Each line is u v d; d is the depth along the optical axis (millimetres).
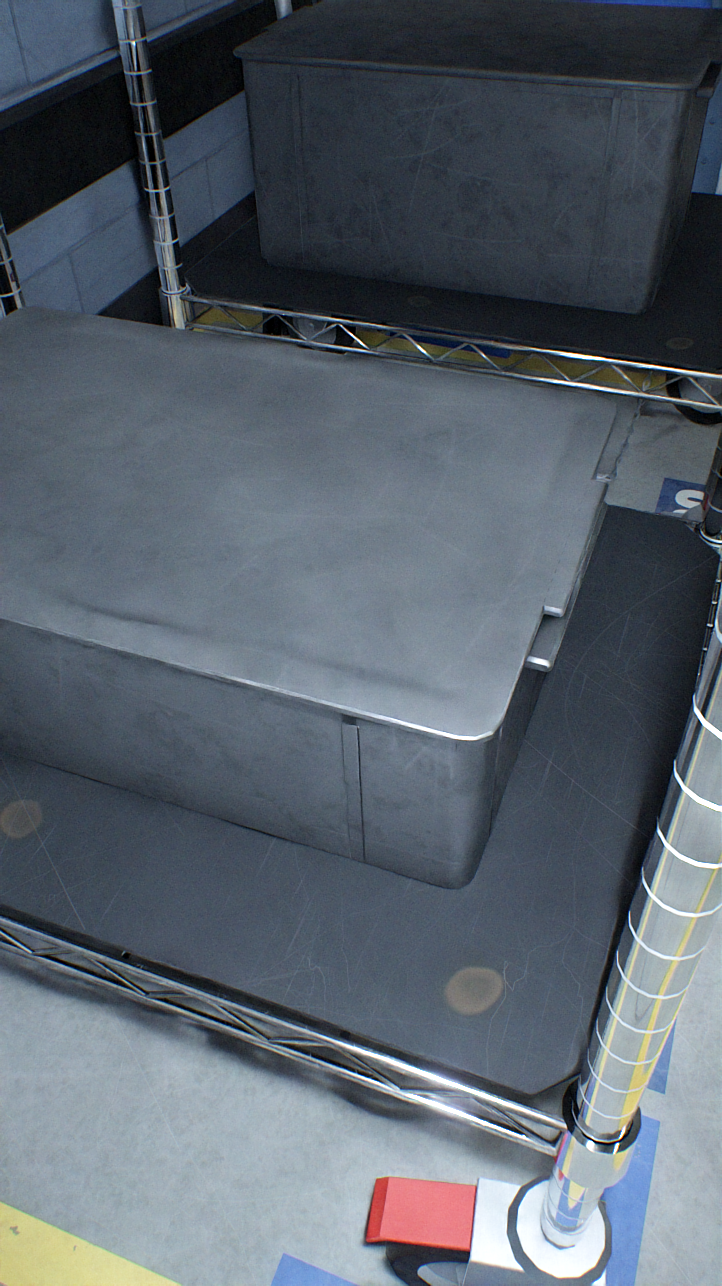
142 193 1492
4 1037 758
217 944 478
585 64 863
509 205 928
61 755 539
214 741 476
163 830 527
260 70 926
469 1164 684
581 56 882
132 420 588
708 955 794
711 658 230
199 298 1017
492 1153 689
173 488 535
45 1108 719
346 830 486
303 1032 449
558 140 875
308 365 632
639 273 926
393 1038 442
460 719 406
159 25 1436
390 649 439
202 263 1073
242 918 488
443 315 967
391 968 466
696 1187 670
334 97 920
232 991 781
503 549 489
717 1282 630
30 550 498
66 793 547
